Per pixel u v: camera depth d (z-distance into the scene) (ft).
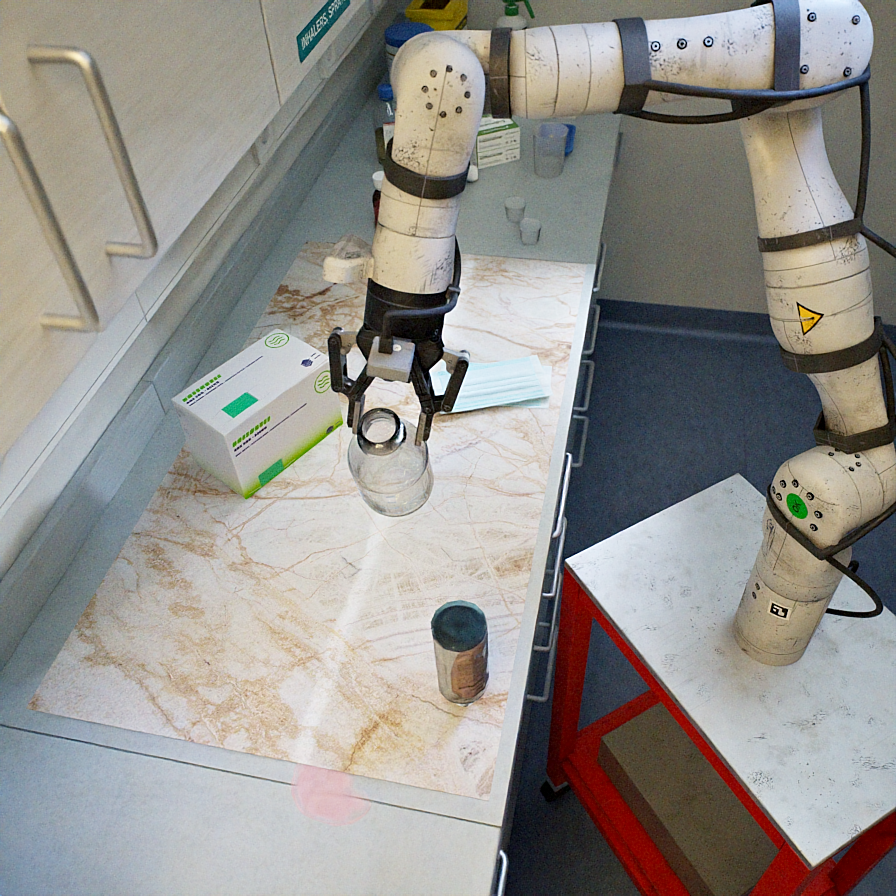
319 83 5.373
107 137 1.631
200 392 3.668
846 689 3.332
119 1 1.789
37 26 1.561
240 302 4.846
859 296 2.498
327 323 4.664
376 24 6.844
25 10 1.527
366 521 3.668
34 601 3.374
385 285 2.416
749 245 8.232
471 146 2.234
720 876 4.362
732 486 4.087
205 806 2.842
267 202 5.170
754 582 3.228
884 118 7.127
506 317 4.629
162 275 3.830
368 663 3.185
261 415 3.607
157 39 1.943
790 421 8.099
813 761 3.139
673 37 2.182
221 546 3.608
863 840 4.203
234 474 3.681
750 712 3.283
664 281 8.728
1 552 3.255
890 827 3.961
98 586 3.495
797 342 2.598
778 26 2.173
